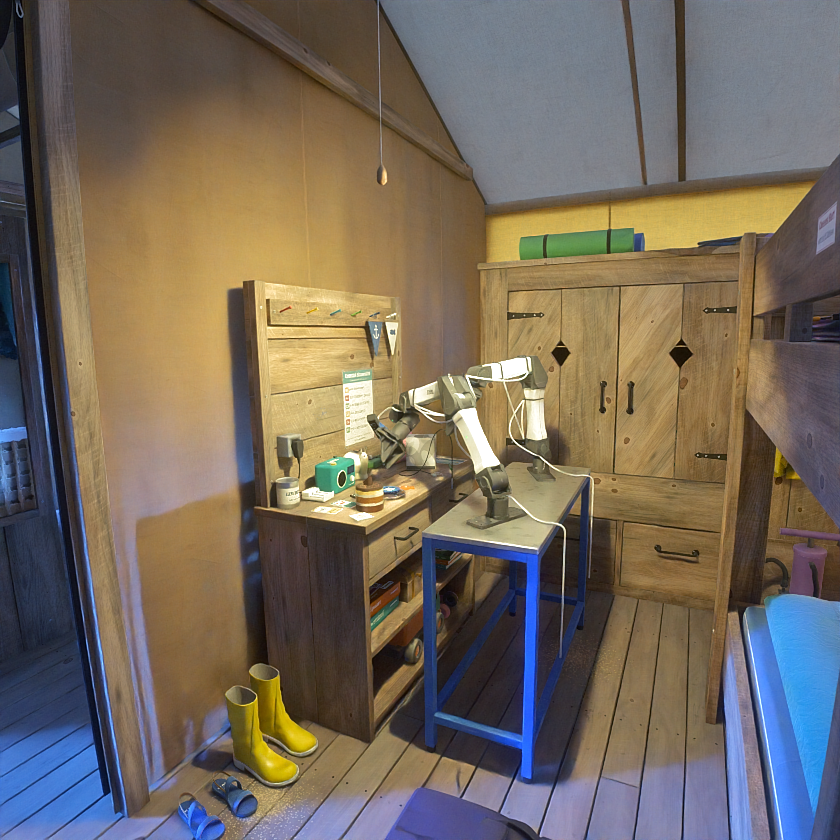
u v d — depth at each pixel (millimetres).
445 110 2791
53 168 1116
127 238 1314
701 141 2691
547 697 1639
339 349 2026
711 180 2939
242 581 1758
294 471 1829
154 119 1369
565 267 2453
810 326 883
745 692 1237
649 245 3135
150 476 1408
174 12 1381
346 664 1629
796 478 2084
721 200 2931
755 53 2154
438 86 2641
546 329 2537
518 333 2601
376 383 2278
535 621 1386
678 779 1460
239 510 1734
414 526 1824
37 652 2122
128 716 1347
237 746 1517
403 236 2568
